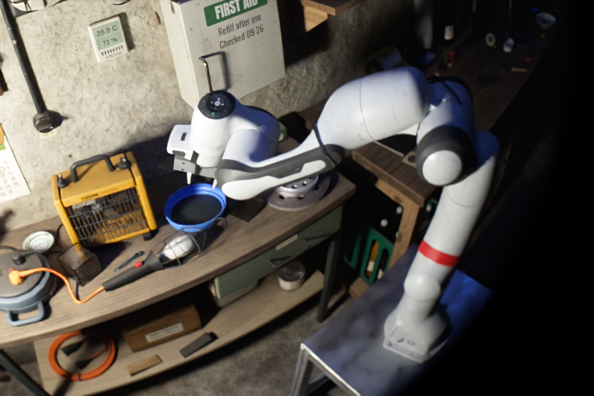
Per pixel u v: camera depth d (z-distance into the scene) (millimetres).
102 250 1116
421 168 485
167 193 1288
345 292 1400
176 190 1289
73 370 1174
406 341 602
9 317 897
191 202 1211
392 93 549
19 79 1181
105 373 1141
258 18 1179
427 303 567
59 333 872
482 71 1204
